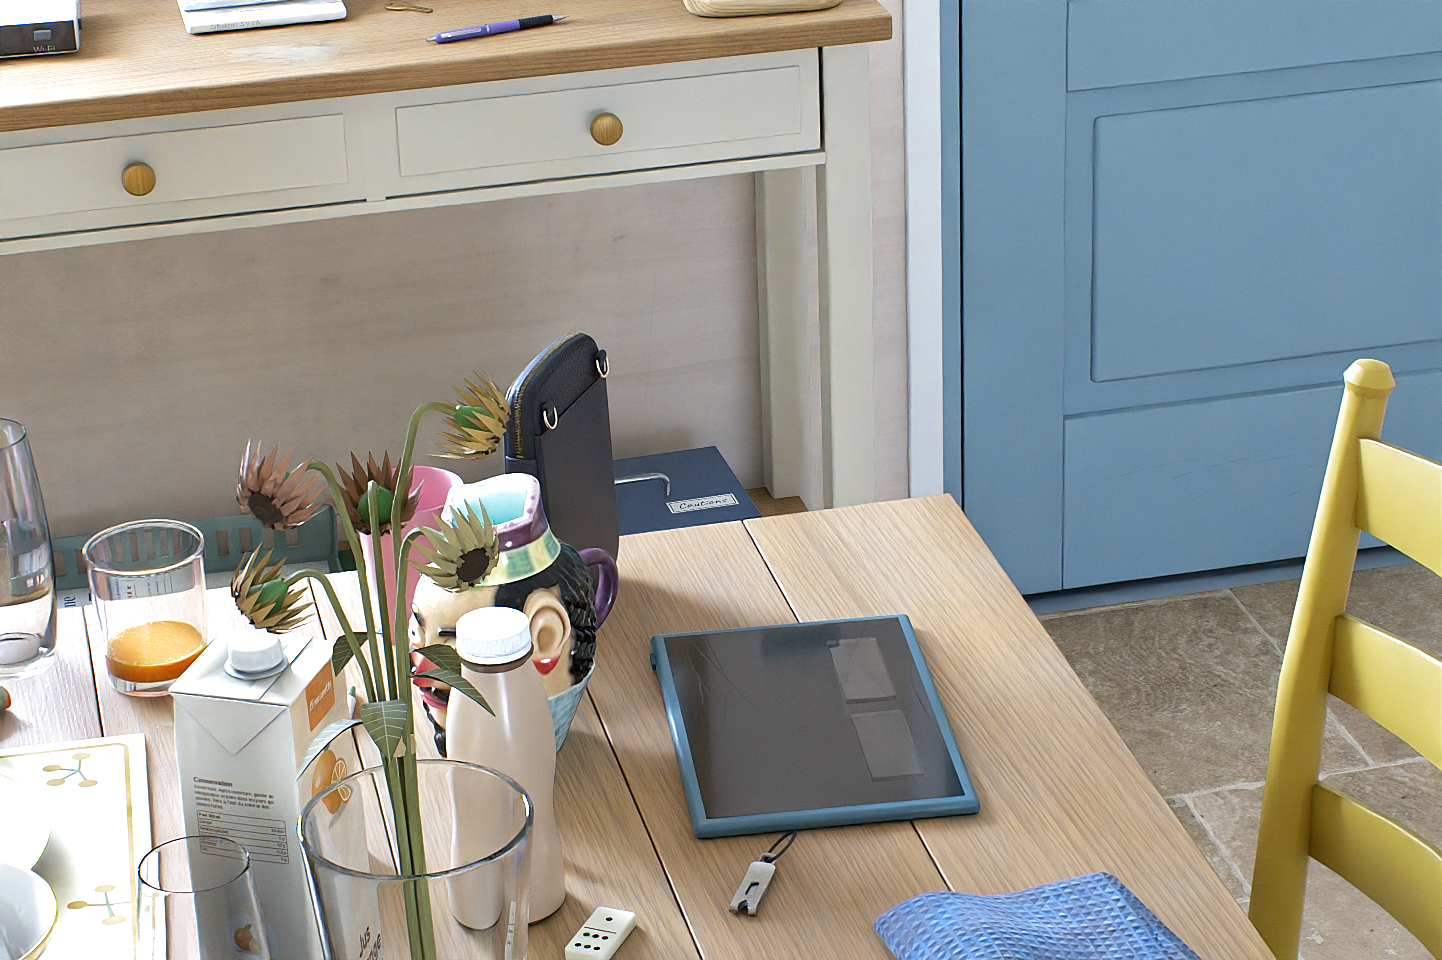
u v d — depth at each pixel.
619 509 3.549
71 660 2.258
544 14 3.293
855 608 2.289
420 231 3.614
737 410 3.780
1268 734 3.670
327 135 3.206
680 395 3.758
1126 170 3.777
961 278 3.786
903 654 2.206
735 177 3.670
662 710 2.171
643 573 2.346
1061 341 3.837
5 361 3.568
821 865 1.997
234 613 2.312
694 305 3.719
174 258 3.565
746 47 3.236
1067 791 2.064
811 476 3.765
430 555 1.586
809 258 3.727
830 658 2.205
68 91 3.130
